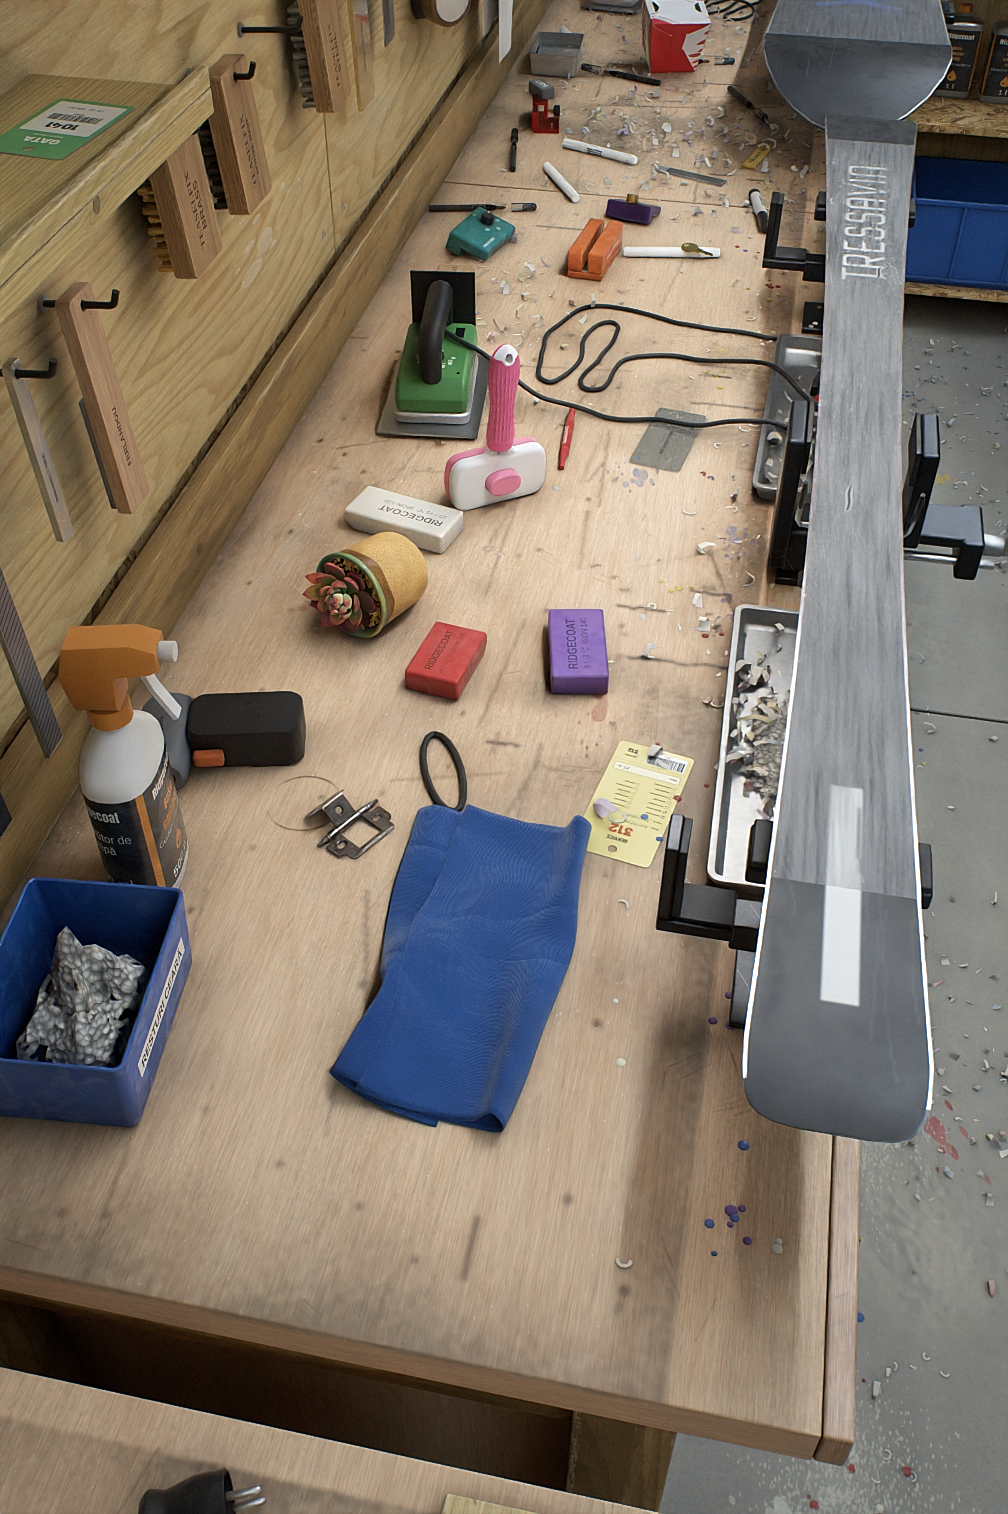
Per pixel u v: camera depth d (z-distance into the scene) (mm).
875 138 1845
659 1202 928
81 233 836
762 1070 795
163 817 1068
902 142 1835
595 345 1797
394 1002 1009
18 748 1115
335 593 1325
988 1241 1859
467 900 1104
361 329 1828
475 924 1082
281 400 1586
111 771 1013
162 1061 1007
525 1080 989
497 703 1292
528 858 1147
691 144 2299
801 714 1020
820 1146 959
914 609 2857
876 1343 1760
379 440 1627
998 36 3343
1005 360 3624
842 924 873
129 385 1242
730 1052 1014
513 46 2562
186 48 1259
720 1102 984
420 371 1628
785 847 922
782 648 1346
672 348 1792
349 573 1315
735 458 1601
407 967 1033
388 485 1558
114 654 959
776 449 1610
